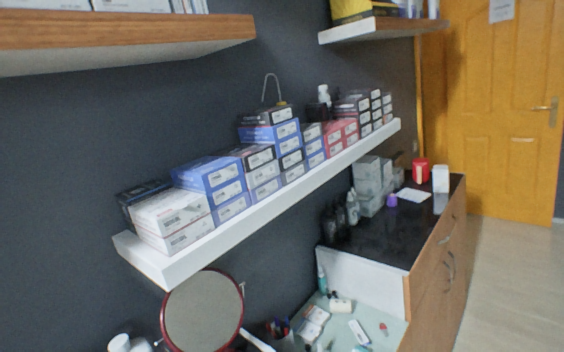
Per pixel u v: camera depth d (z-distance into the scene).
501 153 2.490
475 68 2.413
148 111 0.657
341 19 1.094
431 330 1.194
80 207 0.570
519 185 2.482
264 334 1.003
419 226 1.152
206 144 0.778
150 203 0.546
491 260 2.206
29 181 0.511
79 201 0.568
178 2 0.477
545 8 2.029
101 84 0.583
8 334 0.506
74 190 0.561
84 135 0.567
